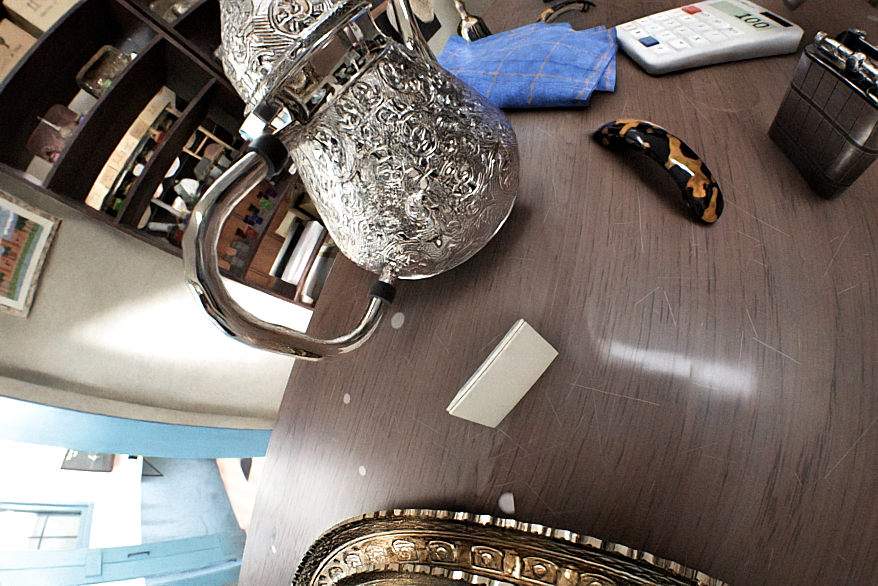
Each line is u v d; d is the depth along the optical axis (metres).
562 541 0.071
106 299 0.662
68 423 0.446
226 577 1.096
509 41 0.196
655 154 0.098
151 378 0.847
